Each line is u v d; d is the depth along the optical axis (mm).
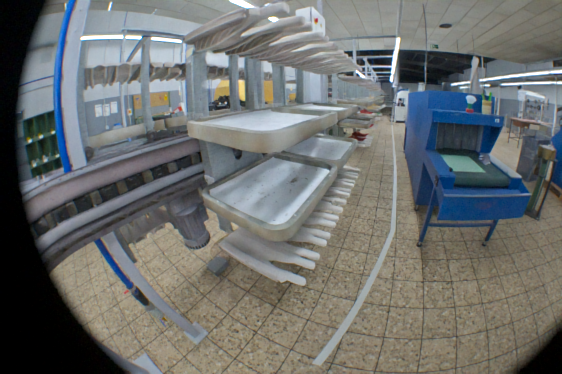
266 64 6878
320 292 993
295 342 592
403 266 1152
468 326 439
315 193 686
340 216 1928
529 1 1254
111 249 260
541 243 672
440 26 4279
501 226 1213
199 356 315
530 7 1390
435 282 913
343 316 787
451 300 706
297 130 506
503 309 392
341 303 892
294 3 3599
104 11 1158
